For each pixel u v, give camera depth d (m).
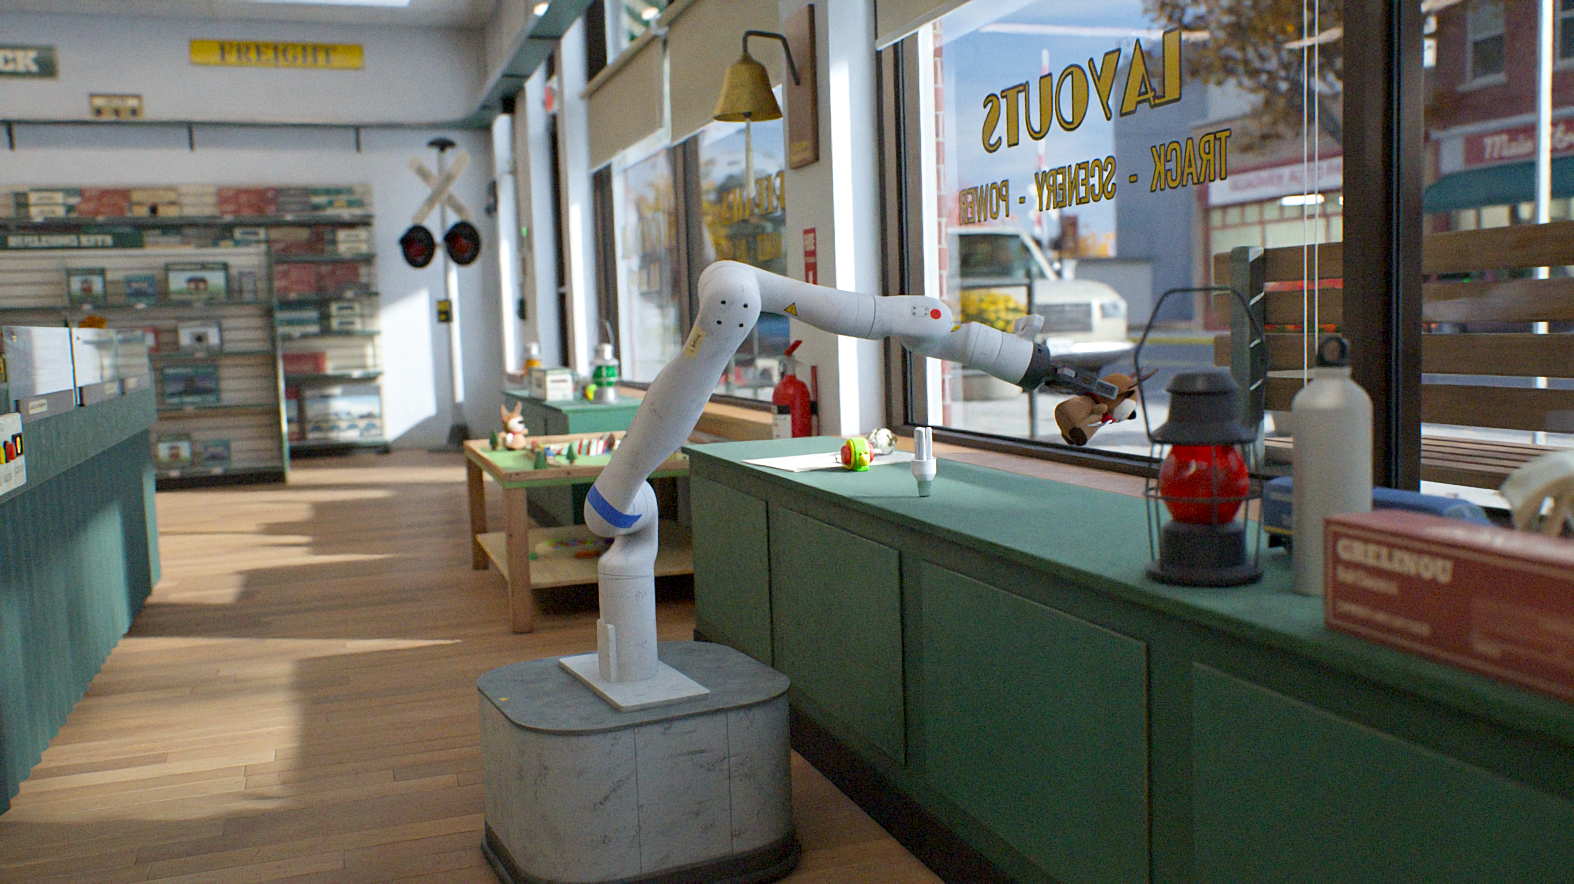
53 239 7.971
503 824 2.169
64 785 2.740
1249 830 1.391
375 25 10.073
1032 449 2.923
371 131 10.120
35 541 2.910
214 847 2.377
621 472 2.149
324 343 10.110
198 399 8.199
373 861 2.291
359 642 3.918
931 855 2.163
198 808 2.578
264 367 8.404
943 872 2.123
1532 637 1.071
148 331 8.001
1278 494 1.670
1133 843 1.601
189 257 8.218
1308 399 1.448
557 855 2.023
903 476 2.659
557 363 8.713
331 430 9.893
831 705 2.573
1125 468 2.584
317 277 9.960
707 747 2.077
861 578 2.383
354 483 8.103
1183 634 1.489
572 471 3.967
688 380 2.058
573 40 7.266
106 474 3.859
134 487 4.357
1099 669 1.648
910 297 2.084
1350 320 1.993
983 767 1.969
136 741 3.025
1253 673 1.378
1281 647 1.304
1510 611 1.091
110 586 3.790
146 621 4.318
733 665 2.334
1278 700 1.335
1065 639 1.722
